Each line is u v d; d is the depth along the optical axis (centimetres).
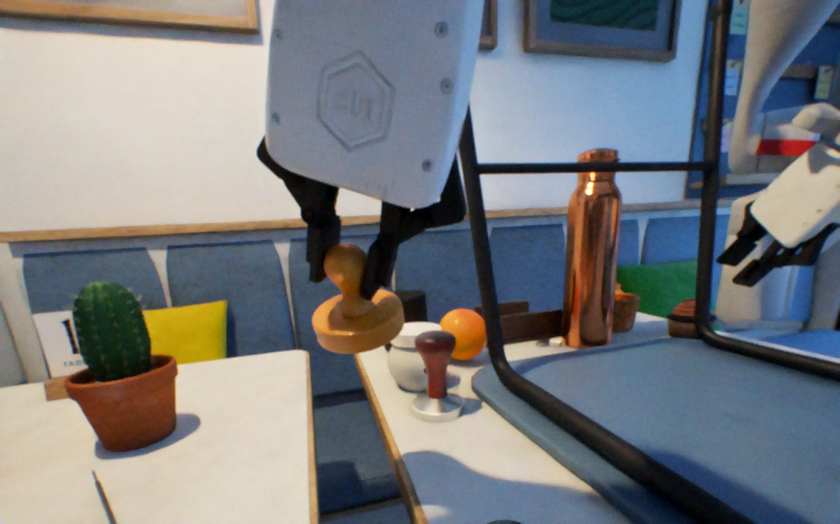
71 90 88.8
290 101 19.0
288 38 17.7
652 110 129.8
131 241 93.7
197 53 93.4
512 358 57.4
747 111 58.1
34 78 86.6
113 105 91.4
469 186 42.3
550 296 126.9
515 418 37.4
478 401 43.9
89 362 36.1
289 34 17.6
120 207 96.5
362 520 81.2
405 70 17.2
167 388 38.6
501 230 118.7
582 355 53.5
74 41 86.9
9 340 94.2
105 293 35.0
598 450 30.0
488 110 115.2
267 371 57.7
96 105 90.6
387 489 78.7
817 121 41.7
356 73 17.7
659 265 130.0
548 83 118.1
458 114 18.3
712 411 36.3
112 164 94.0
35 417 46.2
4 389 56.3
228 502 29.3
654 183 136.8
